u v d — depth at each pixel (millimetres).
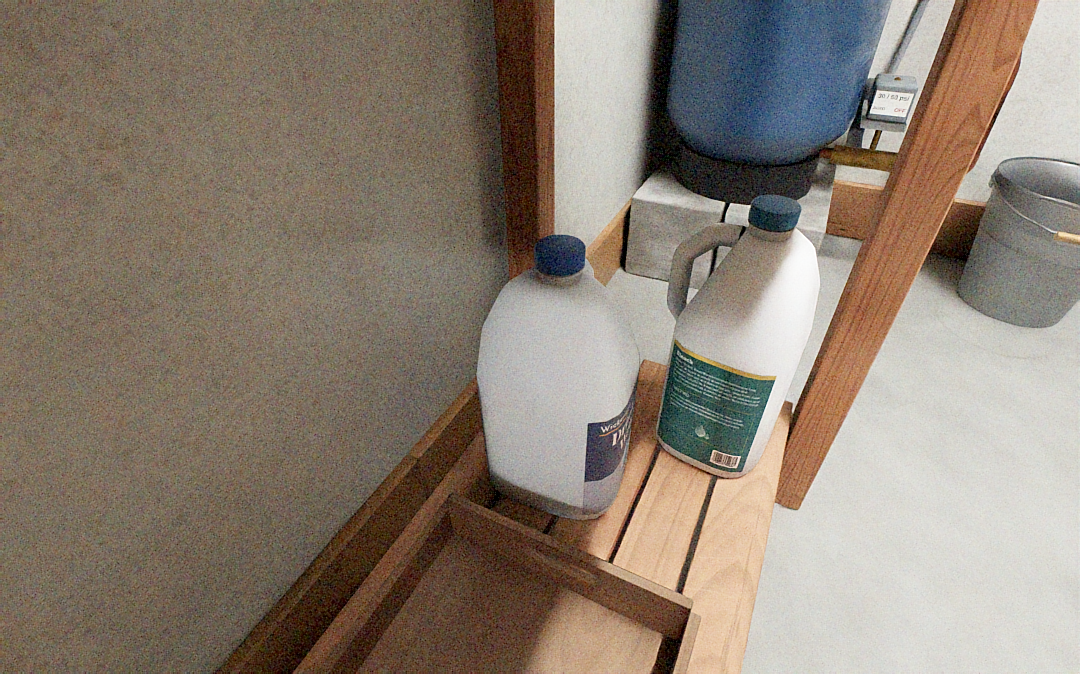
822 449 665
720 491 590
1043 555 678
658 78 1201
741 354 497
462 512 509
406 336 604
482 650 460
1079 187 1047
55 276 288
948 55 399
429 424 705
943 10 1047
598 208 1075
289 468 493
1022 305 1032
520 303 443
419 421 680
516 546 499
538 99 582
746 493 586
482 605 491
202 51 325
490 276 744
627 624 474
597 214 1079
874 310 537
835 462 811
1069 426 849
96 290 308
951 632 610
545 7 542
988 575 662
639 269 1235
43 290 284
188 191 341
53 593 329
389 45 461
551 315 432
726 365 511
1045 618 614
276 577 516
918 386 934
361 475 598
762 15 862
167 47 307
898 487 771
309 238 442
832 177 1199
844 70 905
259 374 433
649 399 706
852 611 635
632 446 644
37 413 297
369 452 600
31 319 283
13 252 268
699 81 985
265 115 375
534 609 487
